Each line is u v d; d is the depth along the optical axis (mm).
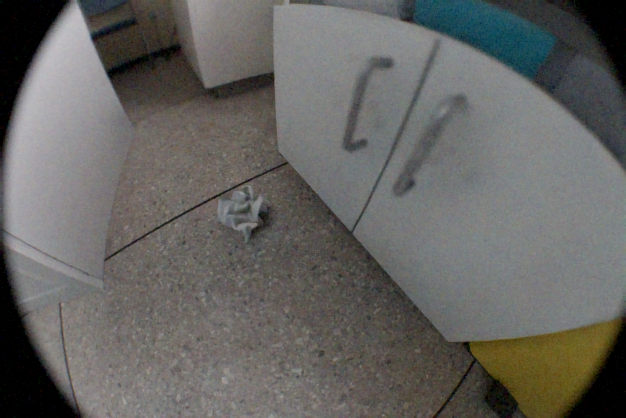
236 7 454
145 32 1038
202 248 353
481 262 154
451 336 233
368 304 331
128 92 790
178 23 686
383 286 353
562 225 80
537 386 137
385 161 210
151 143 520
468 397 217
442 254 196
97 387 139
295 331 291
